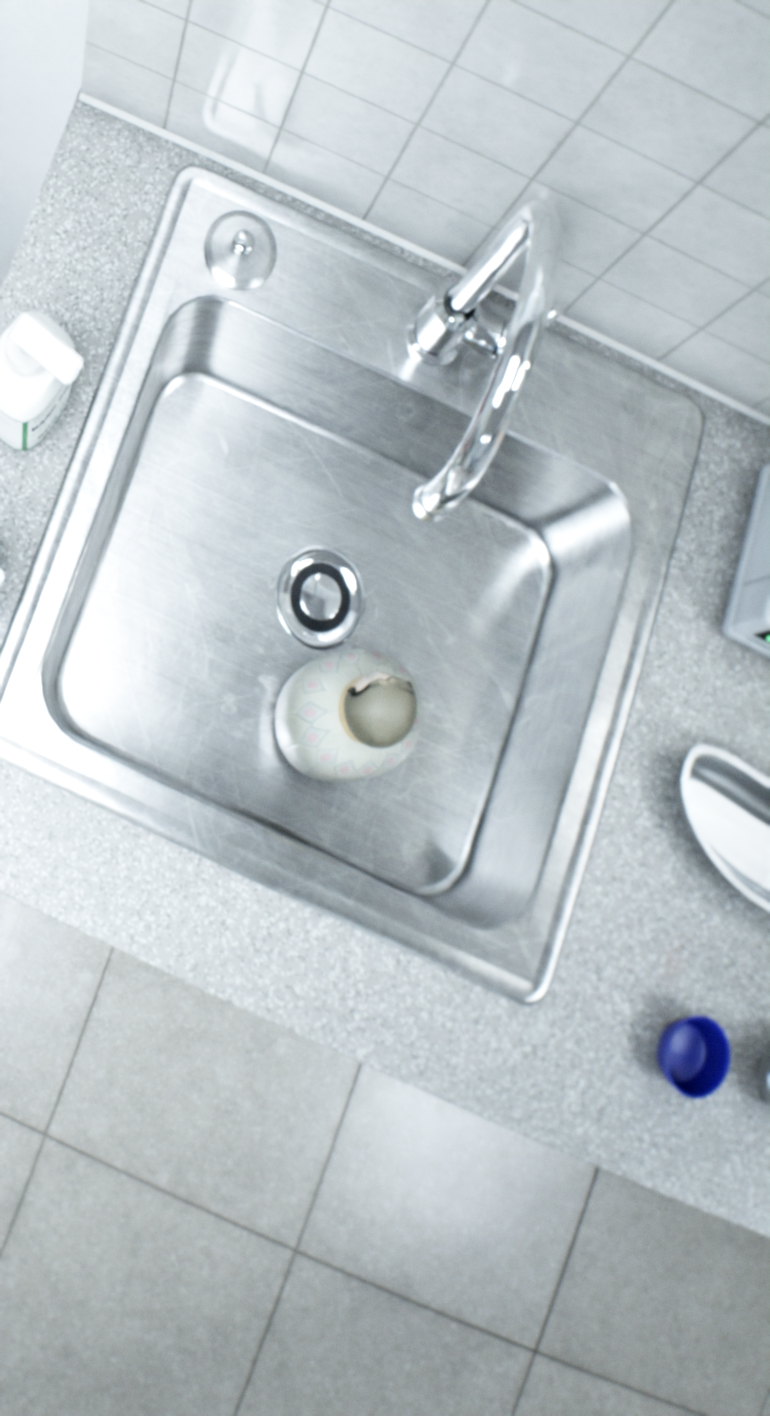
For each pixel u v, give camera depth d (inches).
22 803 48.21
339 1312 76.87
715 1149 45.41
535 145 42.48
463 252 50.66
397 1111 79.18
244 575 56.44
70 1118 79.37
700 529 49.87
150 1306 77.12
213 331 54.29
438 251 51.48
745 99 35.68
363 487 57.11
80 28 49.72
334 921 47.28
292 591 56.27
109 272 52.02
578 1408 75.31
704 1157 45.36
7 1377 76.36
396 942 46.97
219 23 44.70
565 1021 46.45
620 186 42.19
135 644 55.93
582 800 47.89
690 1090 45.08
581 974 46.76
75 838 47.95
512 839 50.70
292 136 48.99
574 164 42.36
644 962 46.80
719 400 50.80
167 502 57.06
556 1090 45.98
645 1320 76.27
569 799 47.90
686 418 50.62
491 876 51.21
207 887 47.57
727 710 48.53
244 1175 78.58
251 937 47.21
